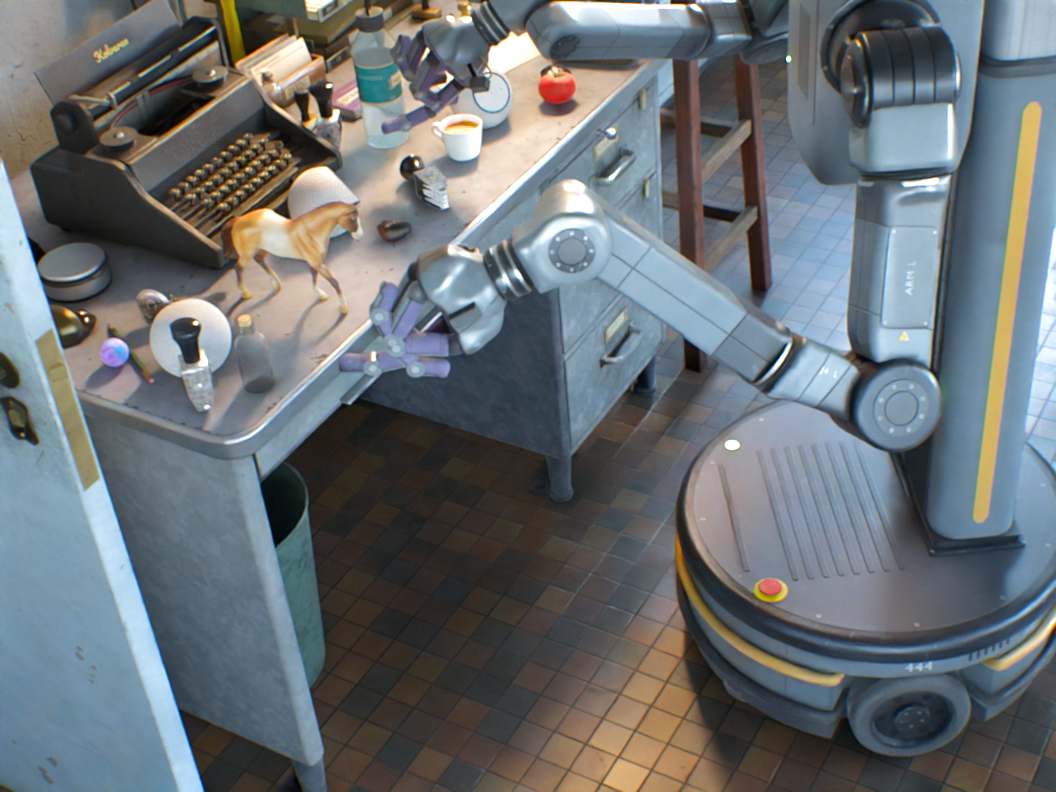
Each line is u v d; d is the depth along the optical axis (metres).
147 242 2.188
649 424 2.993
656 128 2.726
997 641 2.179
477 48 2.186
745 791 2.295
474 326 1.600
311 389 1.952
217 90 2.284
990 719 2.362
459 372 2.759
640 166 2.705
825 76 1.785
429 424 3.051
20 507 1.860
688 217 2.926
